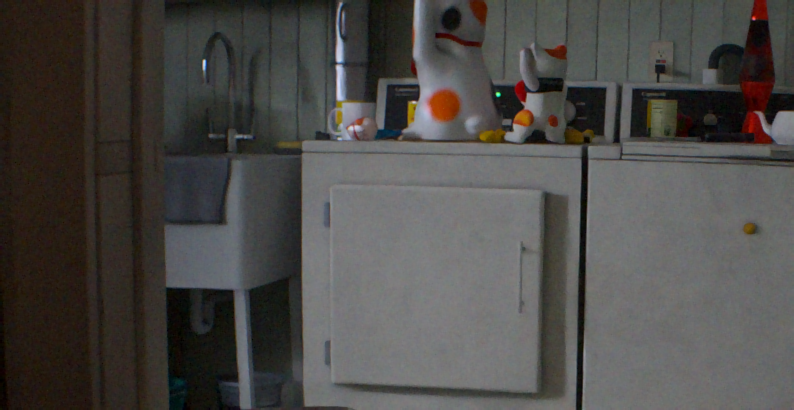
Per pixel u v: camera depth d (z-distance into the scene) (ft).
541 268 10.793
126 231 4.506
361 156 10.856
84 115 4.190
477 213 10.745
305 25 13.109
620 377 11.002
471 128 10.819
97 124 4.258
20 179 4.250
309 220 10.997
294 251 12.758
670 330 10.892
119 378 4.521
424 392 11.180
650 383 10.988
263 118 13.326
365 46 12.702
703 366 10.922
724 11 12.726
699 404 10.983
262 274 12.008
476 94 10.862
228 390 12.776
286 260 12.573
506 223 10.739
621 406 11.047
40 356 4.359
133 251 4.569
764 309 10.789
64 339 4.339
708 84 12.455
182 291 13.748
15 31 4.157
